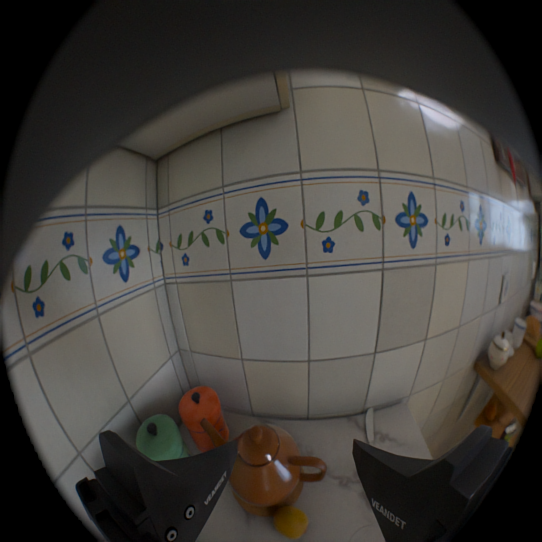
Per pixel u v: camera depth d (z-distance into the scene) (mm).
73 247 117
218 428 262
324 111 233
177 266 326
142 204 268
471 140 153
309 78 224
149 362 262
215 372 354
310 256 279
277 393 335
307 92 231
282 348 314
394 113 206
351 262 268
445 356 253
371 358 287
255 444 178
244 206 283
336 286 279
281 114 246
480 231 189
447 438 282
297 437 285
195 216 301
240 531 107
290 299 296
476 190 177
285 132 251
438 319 247
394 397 293
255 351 325
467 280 217
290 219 275
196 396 266
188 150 283
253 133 260
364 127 225
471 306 220
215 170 281
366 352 287
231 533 101
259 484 143
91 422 91
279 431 221
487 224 177
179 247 318
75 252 121
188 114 196
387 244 251
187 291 331
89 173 132
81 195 123
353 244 263
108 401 141
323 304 287
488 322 203
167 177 300
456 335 240
